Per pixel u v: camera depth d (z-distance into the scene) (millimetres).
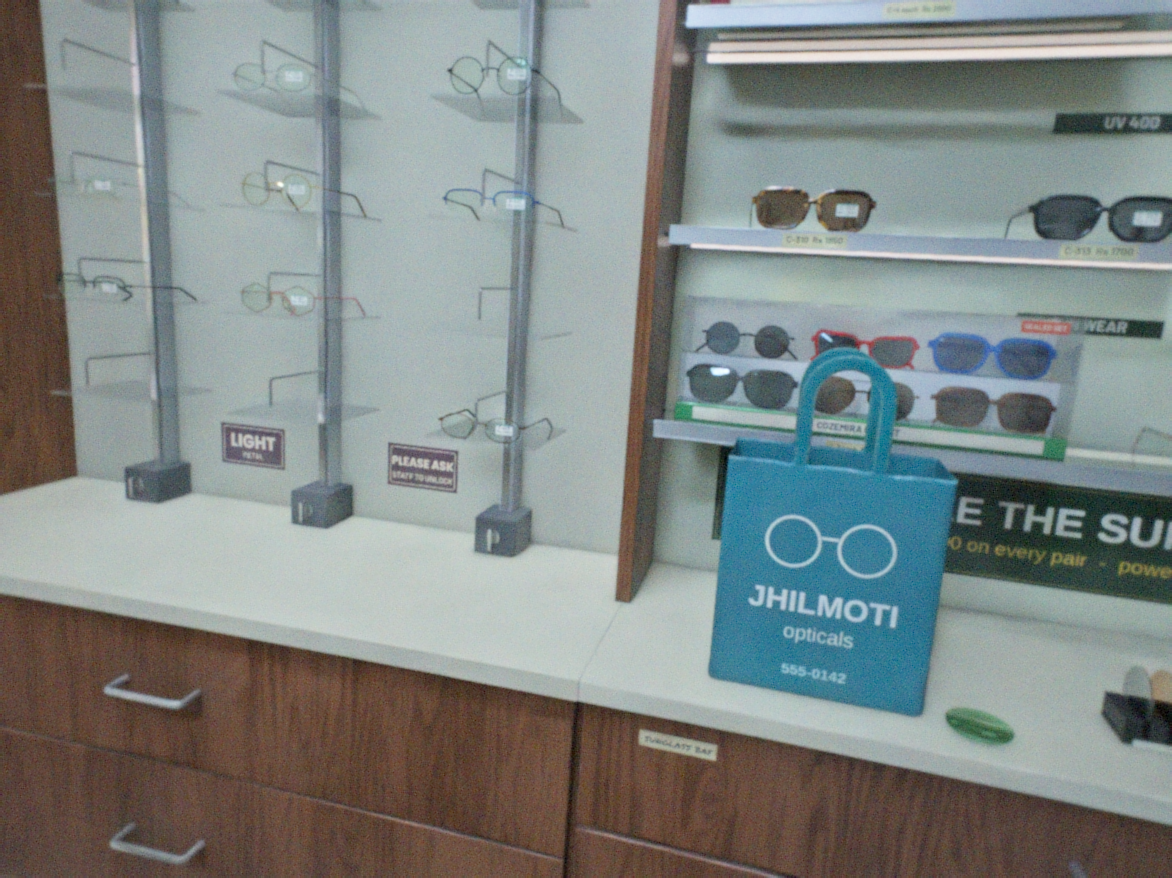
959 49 1026
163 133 1345
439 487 1334
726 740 852
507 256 1233
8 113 1329
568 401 1249
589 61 1151
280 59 1272
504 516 1245
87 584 1048
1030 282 1057
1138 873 768
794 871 858
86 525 1267
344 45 1241
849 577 837
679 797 878
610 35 1137
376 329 1313
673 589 1150
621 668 907
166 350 1400
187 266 1384
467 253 1249
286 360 1367
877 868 833
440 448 1321
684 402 1051
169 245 1382
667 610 1075
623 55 1137
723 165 1129
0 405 1365
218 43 1295
